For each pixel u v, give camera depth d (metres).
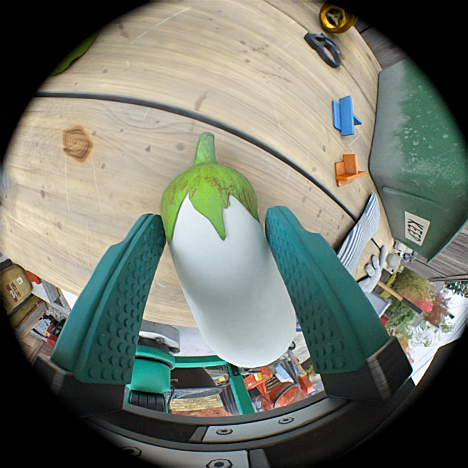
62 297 0.634
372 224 0.156
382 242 0.246
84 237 0.071
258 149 0.093
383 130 0.098
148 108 0.059
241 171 0.095
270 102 0.079
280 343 0.064
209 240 0.050
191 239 0.051
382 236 0.232
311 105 0.087
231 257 0.053
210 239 0.050
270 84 0.072
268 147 0.097
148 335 0.234
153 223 0.057
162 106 0.065
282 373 2.153
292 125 0.091
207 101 0.069
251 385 1.362
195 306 0.060
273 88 0.074
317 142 0.102
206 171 0.051
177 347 0.274
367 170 0.137
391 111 0.078
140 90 0.050
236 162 0.092
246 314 0.056
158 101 0.059
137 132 0.063
